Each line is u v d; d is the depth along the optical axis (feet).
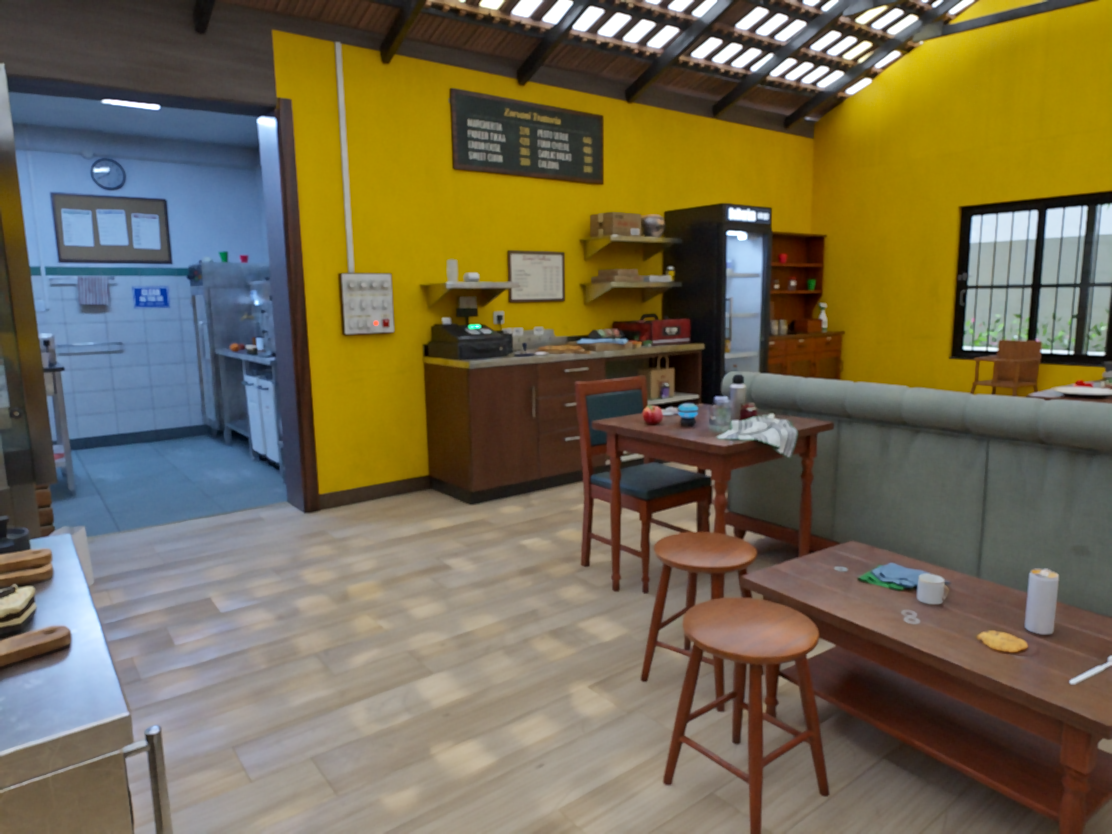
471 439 14.329
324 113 13.777
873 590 6.604
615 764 6.521
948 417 8.735
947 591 6.235
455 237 15.771
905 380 21.669
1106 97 17.122
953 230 20.142
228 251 23.022
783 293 22.945
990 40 18.917
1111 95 17.043
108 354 21.331
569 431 15.823
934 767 6.406
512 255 16.663
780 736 6.891
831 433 10.225
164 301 22.054
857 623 5.958
